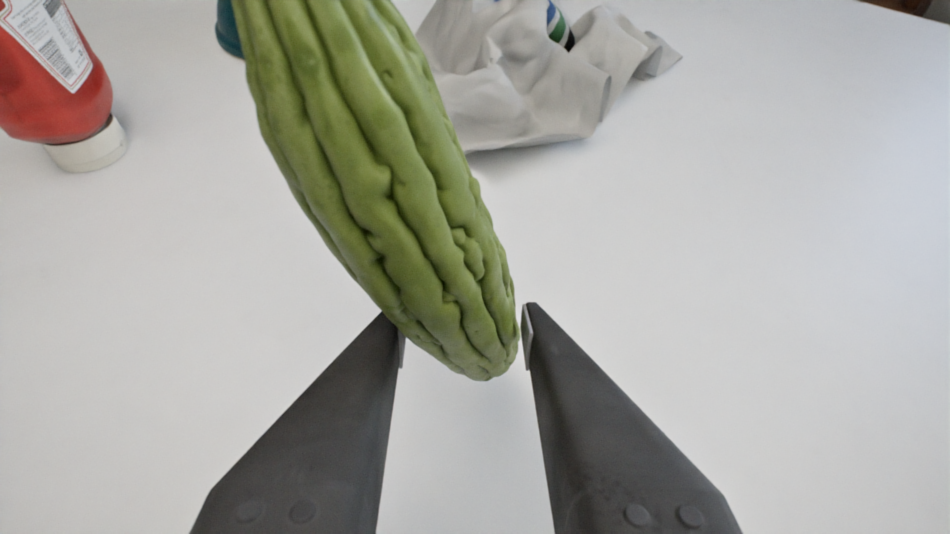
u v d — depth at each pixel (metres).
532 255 0.308
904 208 0.336
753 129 0.394
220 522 0.093
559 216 0.330
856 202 0.339
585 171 0.361
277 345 0.267
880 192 0.346
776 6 0.542
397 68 0.077
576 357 0.143
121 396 0.248
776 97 0.424
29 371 0.257
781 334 0.271
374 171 0.083
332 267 0.302
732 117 0.405
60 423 0.239
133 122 0.400
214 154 0.373
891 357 0.262
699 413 0.242
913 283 0.294
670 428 0.237
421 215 0.092
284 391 0.249
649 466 0.107
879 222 0.327
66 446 0.232
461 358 0.152
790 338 0.269
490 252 0.115
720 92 0.429
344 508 0.097
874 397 0.247
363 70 0.074
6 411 0.243
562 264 0.303
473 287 0.117
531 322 0.162
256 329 0.273
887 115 0.407
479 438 0.234
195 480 0.222
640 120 0.402
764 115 0.407
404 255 0.097
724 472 0.224
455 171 0.094
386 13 0.079
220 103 0.418
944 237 0.318
